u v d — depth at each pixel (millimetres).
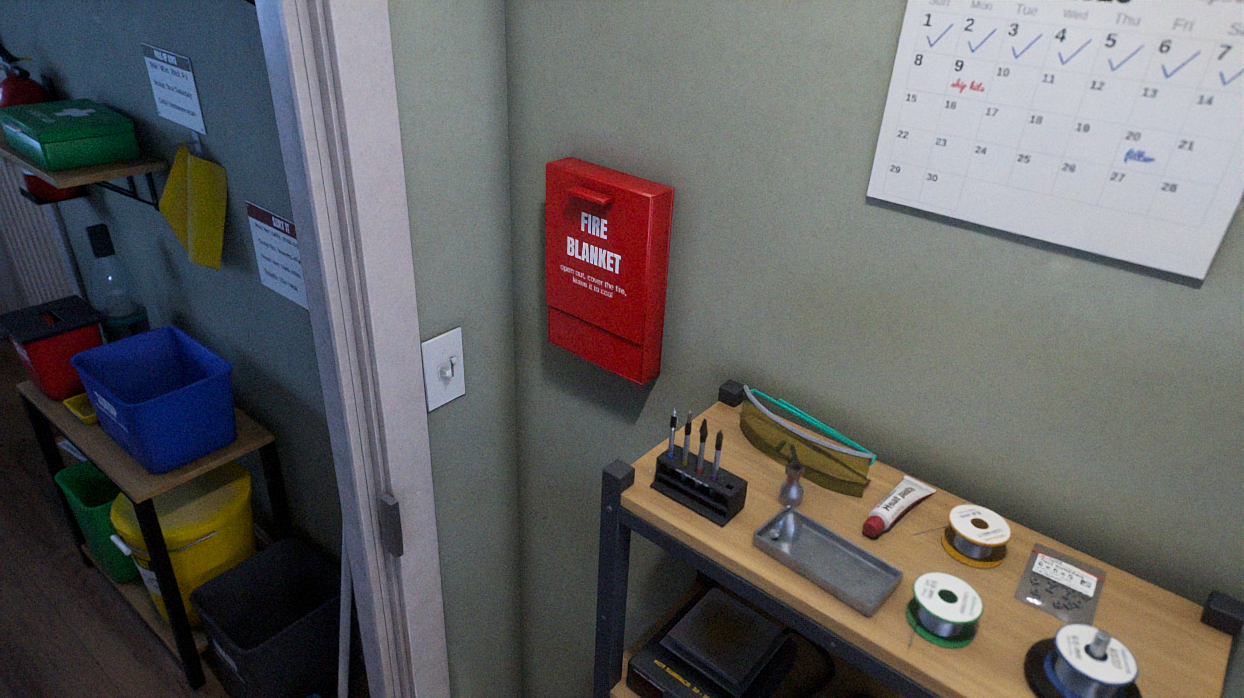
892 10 725
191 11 1533
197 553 1979
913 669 651
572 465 1277
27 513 2575
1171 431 703
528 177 1106
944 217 760
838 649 693
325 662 1976
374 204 953
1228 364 660
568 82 999
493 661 1540
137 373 1972
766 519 790
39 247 3025
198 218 1737
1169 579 750
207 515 1982
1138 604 720
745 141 867
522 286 1198
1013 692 633
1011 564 754
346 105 882
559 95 1016
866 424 897
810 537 765
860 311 851
